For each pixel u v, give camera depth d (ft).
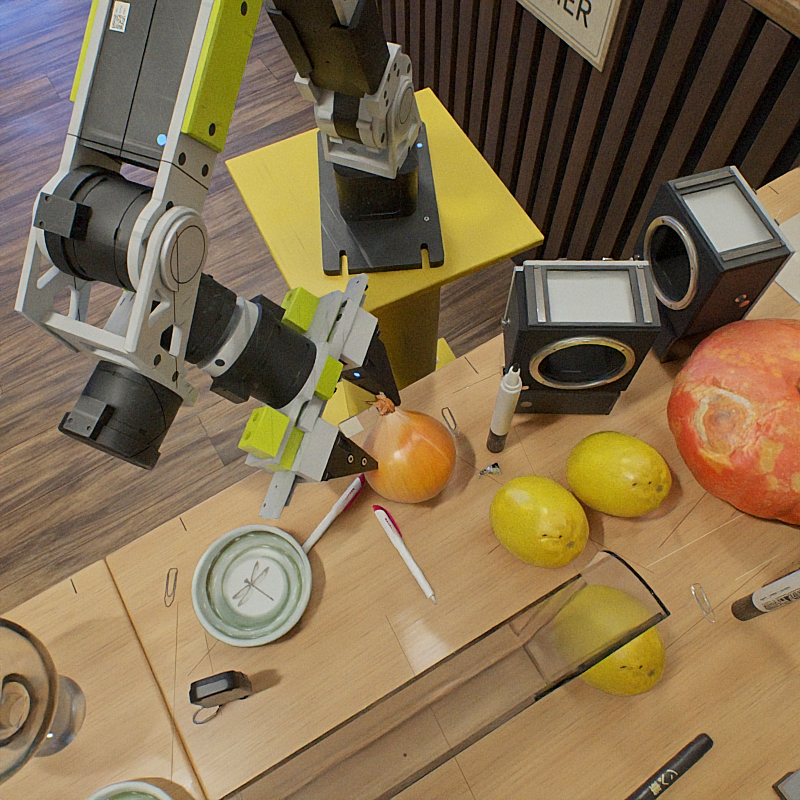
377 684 1.750
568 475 1.873
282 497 1.568
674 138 3.538
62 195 1.157
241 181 2.606
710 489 1.811
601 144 4.046
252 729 1.712
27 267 1.209
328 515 1.936
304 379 1.578
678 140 3.522
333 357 1.658
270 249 2.451
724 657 1.749
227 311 1.477
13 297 5.851
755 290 1.858
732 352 1.825
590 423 2.064
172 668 1.786
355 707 1.727
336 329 1.678
